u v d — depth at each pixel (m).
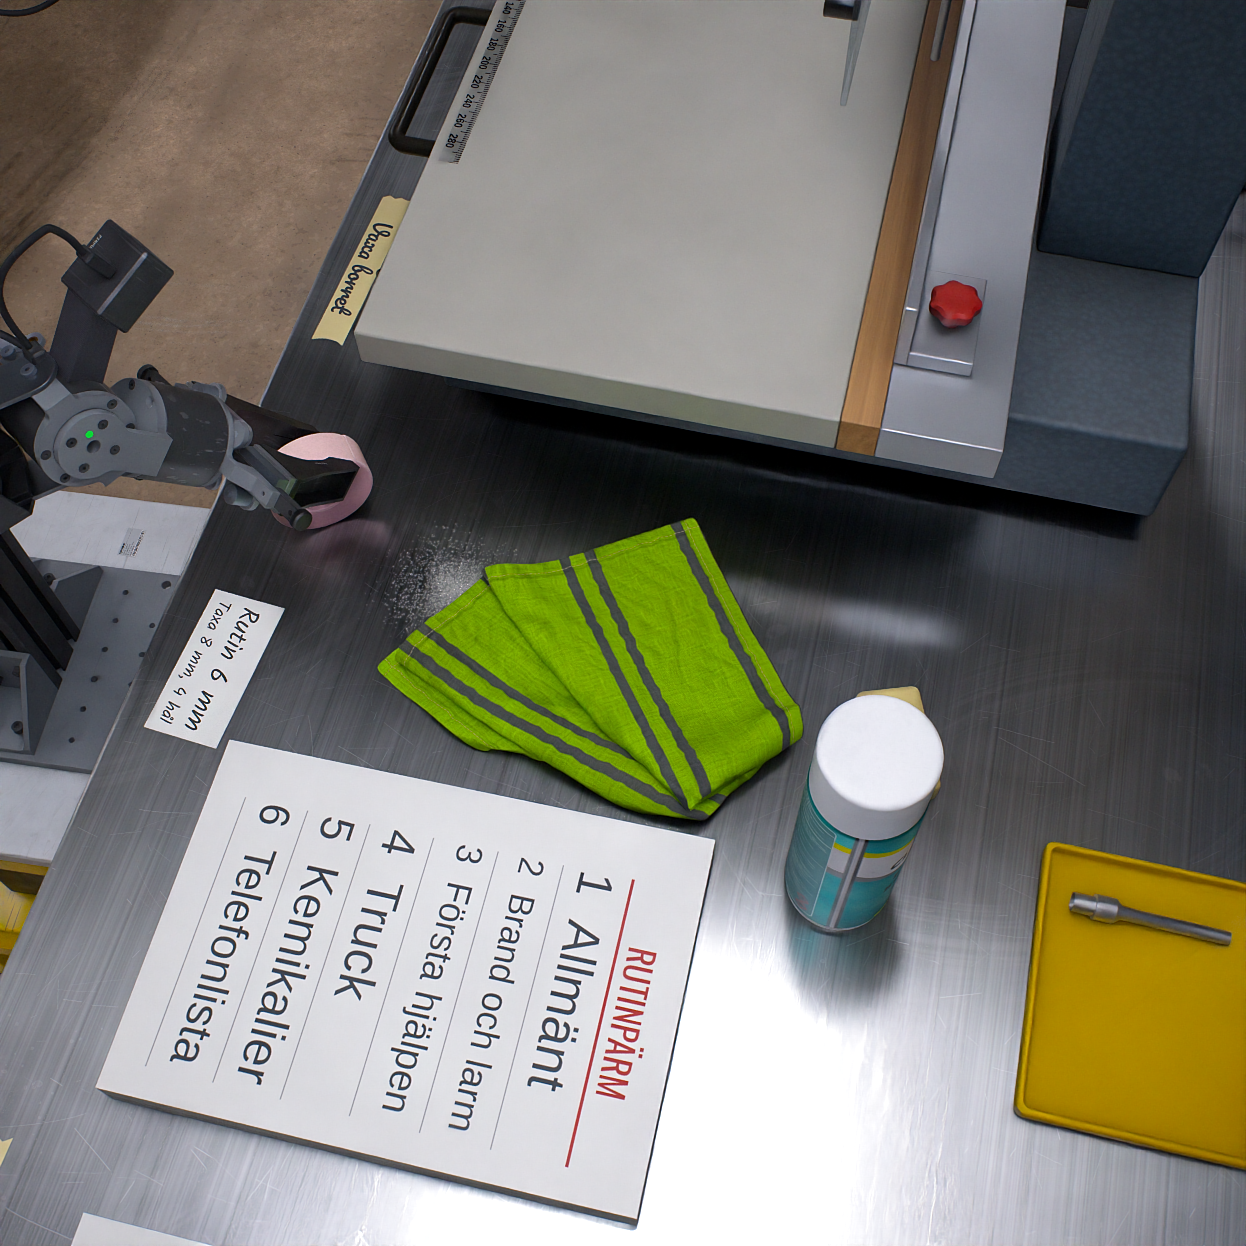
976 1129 0.790
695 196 0.965
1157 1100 0.791
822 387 0.886
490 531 0.983
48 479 0.818
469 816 0.852
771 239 0.945
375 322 0.918
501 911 0.824
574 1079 0.778
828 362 0.895
